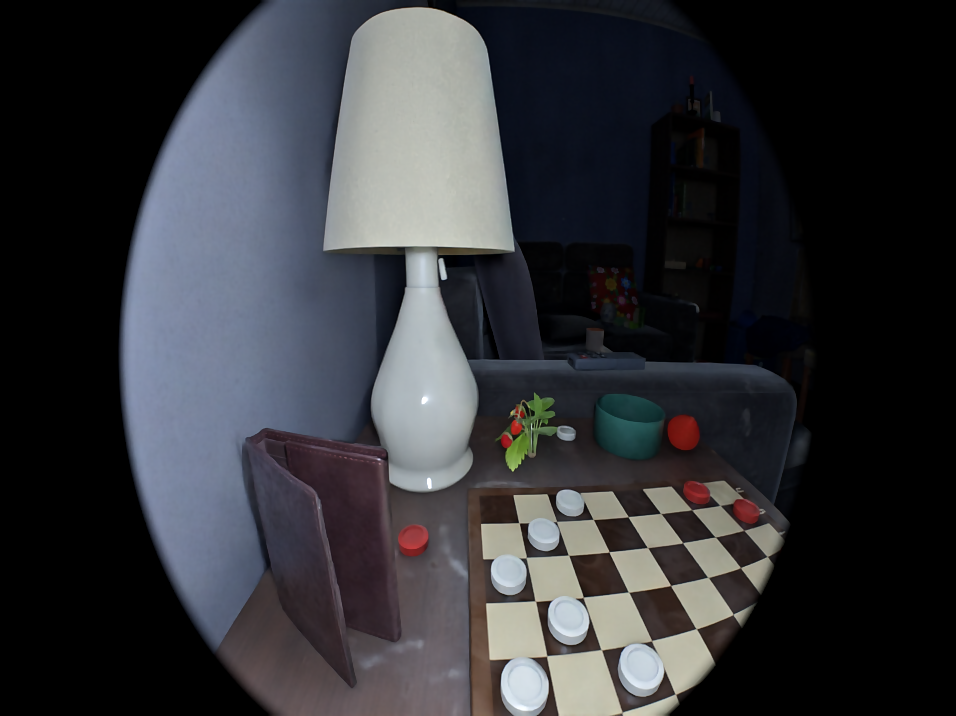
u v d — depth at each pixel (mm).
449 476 327
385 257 643
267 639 174
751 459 517
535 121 2378
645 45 2207
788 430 504
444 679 164
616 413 448
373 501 162
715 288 2474
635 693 140
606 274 2266
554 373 547
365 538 169
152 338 159
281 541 164
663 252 2259
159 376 165
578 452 389
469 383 331
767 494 530
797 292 1848
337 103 398
